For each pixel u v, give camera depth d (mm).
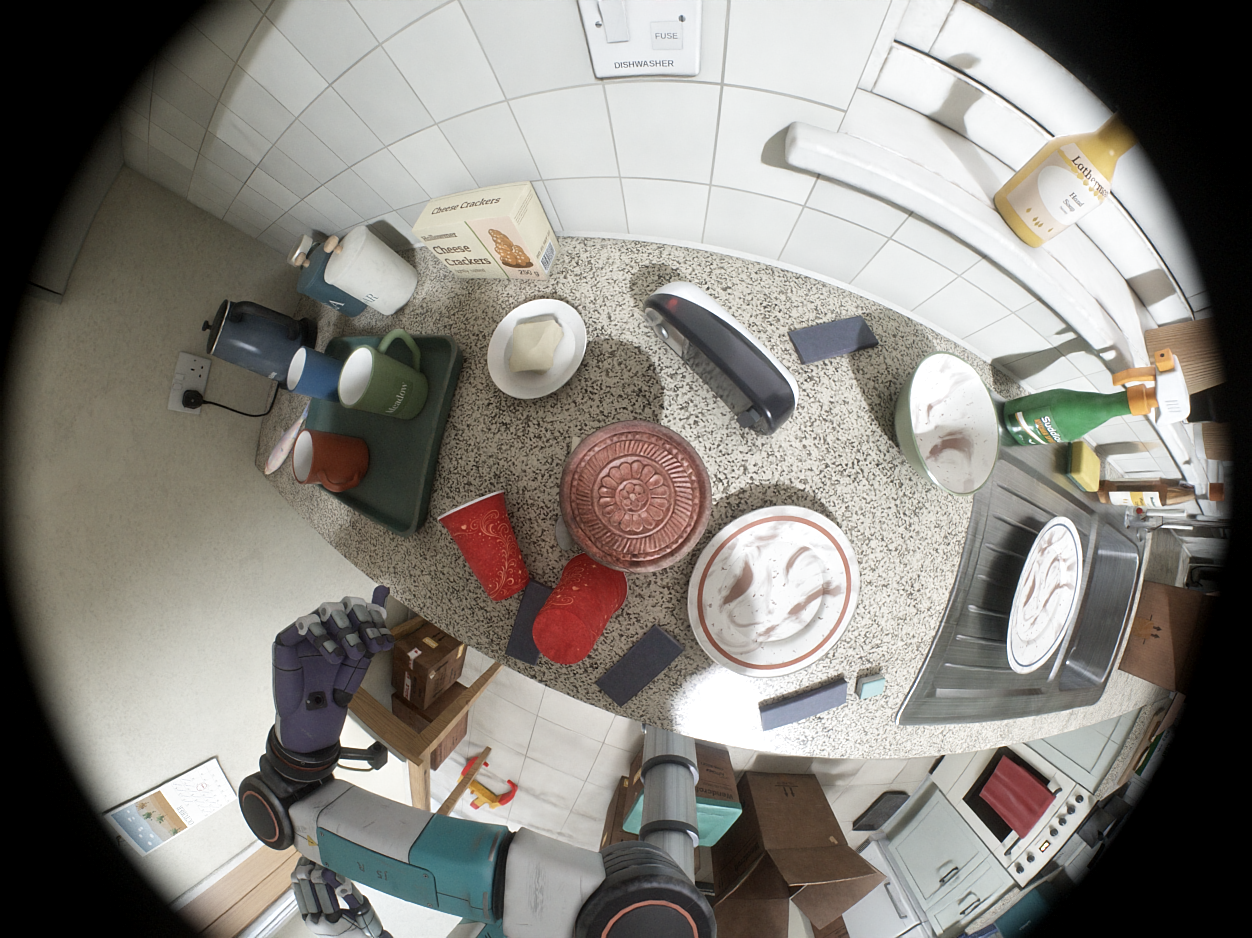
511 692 1253
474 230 247
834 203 167
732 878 564
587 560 278
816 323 263
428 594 336
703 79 106
